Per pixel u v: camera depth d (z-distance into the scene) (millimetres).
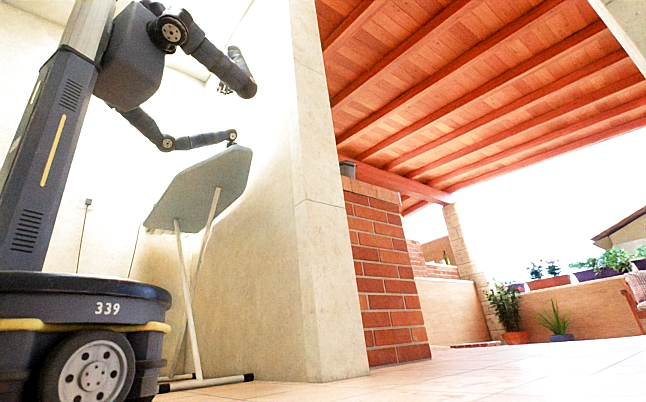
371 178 5037
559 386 567
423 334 1569
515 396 522
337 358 1037
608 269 4300
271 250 1381
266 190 1532
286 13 1773
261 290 1381
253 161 1723
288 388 919
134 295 665
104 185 2097
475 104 3948
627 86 3532
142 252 2071
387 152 5033
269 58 1843
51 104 814
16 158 739
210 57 1154
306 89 1547
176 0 2282
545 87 3649
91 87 936
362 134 4299
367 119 4141
